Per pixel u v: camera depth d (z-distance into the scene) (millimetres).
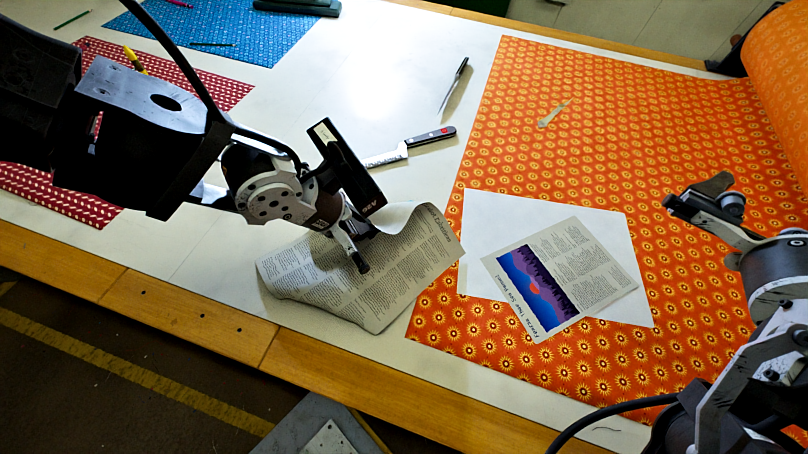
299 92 712
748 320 474
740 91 777
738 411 198
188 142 216
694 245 543
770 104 630
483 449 372
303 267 467
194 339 421
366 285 437
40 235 490
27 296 1310
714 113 748
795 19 635
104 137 201
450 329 444
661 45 2227
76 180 201
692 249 538
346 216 352
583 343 444
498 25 926
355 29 872
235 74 735
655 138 688
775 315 187
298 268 467
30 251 475
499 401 400
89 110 180
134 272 466
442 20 925
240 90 703
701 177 631
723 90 794
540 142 662
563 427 389
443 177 597
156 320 431
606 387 415
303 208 292
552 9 2264
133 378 1170
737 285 505
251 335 427
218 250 492
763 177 630
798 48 600
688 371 431
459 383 409
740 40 835
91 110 185
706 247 542
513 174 610
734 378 160
